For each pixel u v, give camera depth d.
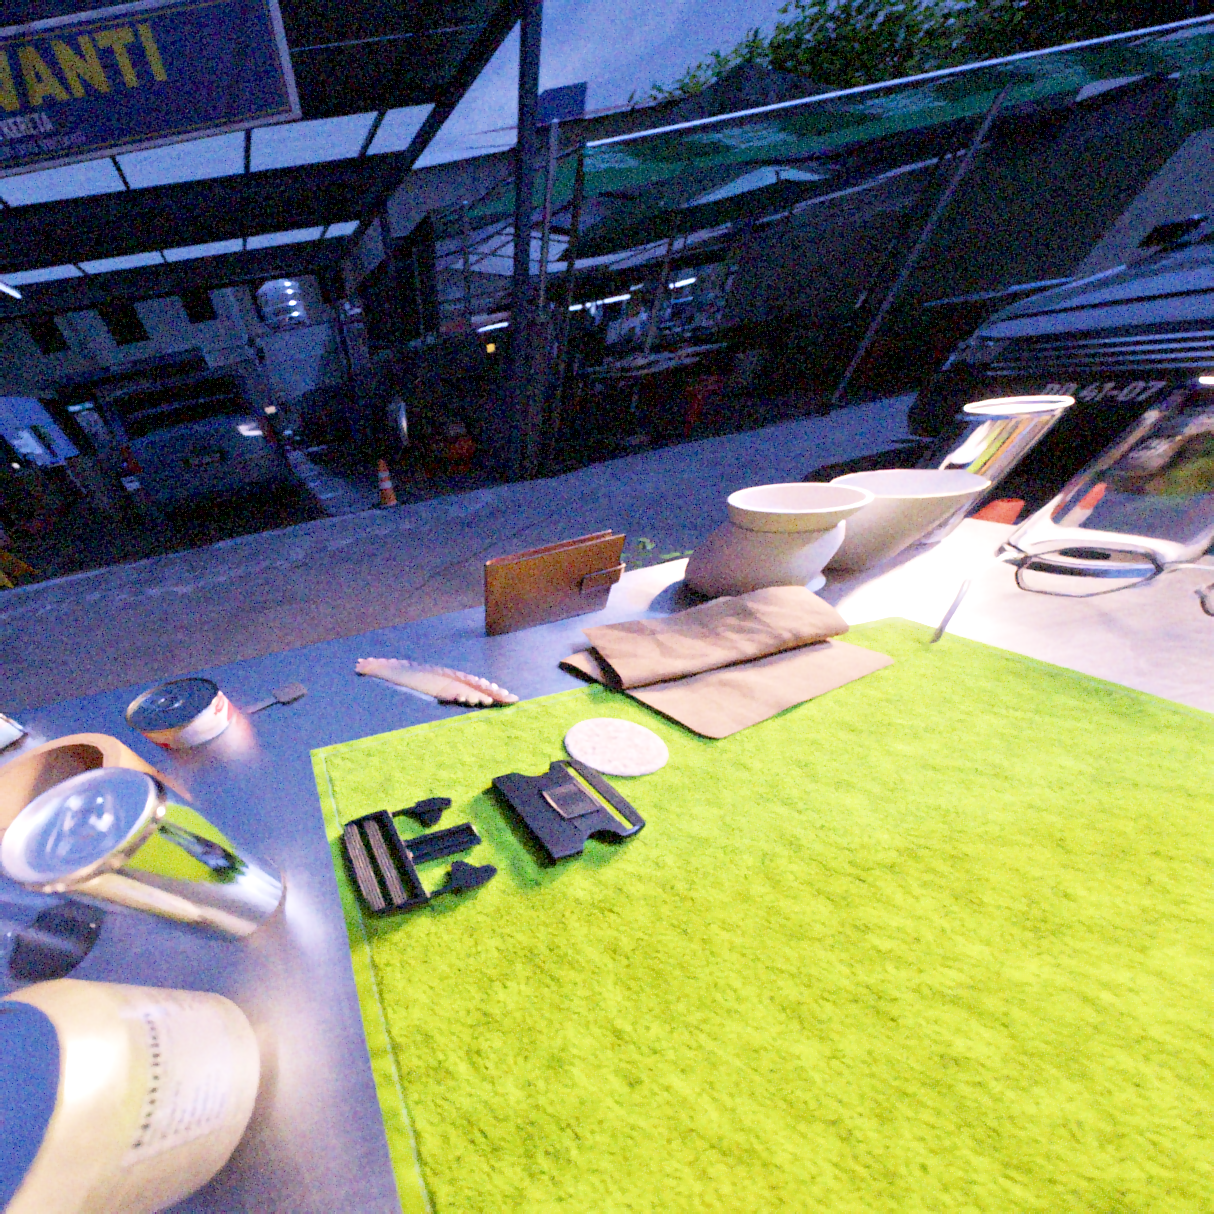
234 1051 0.150
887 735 0.233
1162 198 3.290
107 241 4.270
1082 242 3.654
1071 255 3.721
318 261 6.096
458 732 0.293
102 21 1.782
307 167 3.549
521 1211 0.126
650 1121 0.136
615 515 2.626
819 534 0.312
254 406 3.939
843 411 3.702
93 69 1.860
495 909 0.196
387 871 0.212
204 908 0.168
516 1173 0.132
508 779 0.241
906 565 0.367
